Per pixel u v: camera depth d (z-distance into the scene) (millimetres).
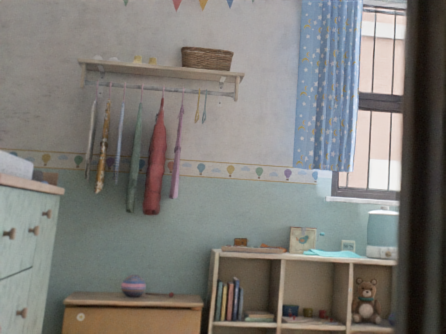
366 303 3943
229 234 4092
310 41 4205
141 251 4002
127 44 4163
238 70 4245
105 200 4012
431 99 699
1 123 3988
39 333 3114
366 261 3820
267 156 4195
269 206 4152
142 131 4101
